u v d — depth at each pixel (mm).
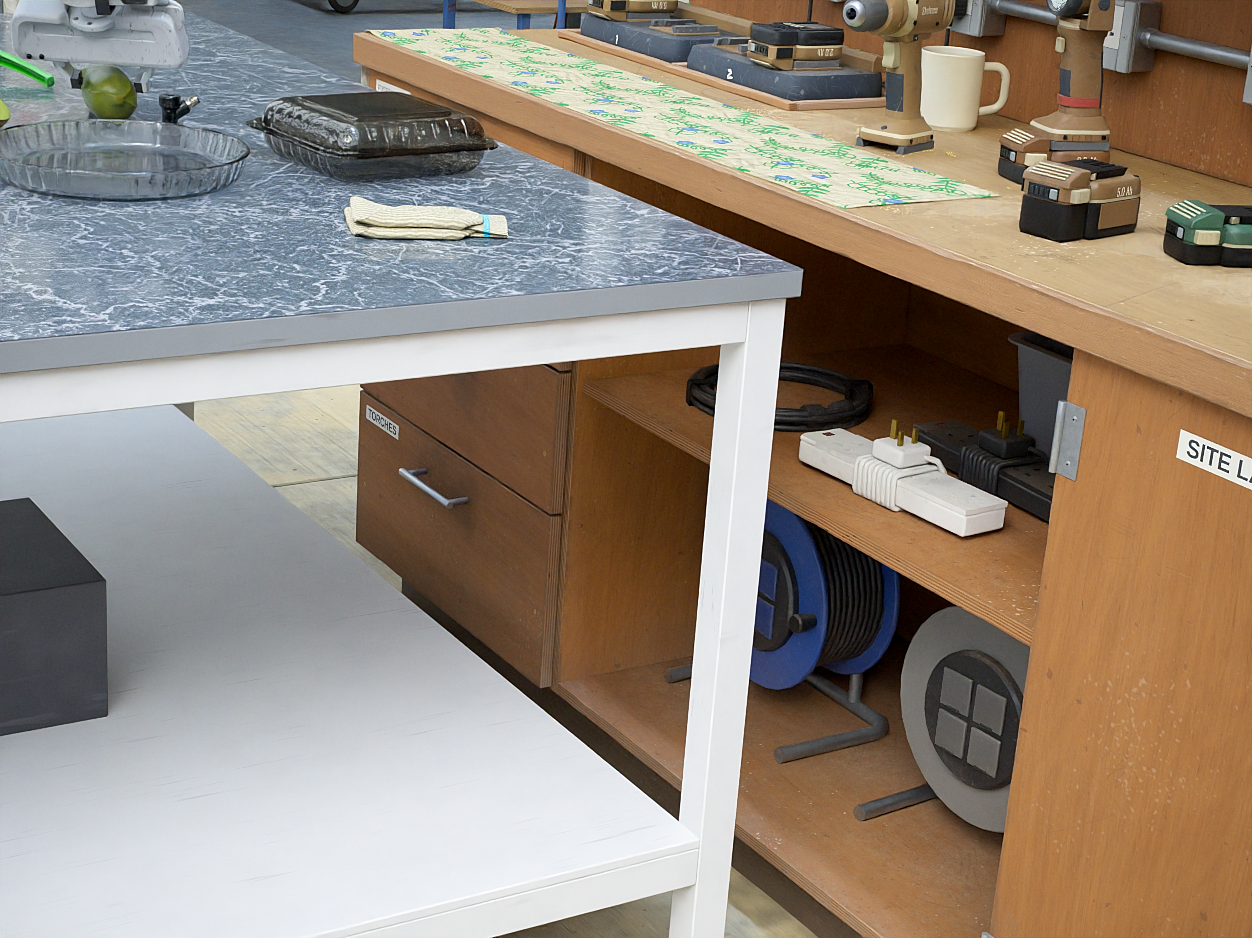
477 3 10131
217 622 2782
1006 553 2334
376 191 2341
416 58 2987
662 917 2629
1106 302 1963
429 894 2193
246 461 4040
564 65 2992
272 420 4273
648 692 2946
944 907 2466
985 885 2520
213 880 2189
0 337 1746
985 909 2469
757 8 3284
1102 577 2003
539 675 2954
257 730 2506
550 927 2590
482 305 1964
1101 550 1999
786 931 2619
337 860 2244
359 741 2499
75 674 2472
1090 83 2432
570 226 2251
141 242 2064
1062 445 2024
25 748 2425
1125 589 1979
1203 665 1909
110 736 2467
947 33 2831
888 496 2426
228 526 3097
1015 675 2456
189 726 2504
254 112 2711
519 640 2991
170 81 2872
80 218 2135
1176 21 2581
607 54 3121
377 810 2349
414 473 3157
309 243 2106
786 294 2146
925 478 2427
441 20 9536
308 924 2125
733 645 2274
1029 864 2140
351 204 2183
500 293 1981
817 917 2604
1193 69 2567
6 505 2645
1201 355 1836
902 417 2763
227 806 2334
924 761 2602
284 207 2240
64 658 2458
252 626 2778
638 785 2924
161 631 2744
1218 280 2074
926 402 2831
